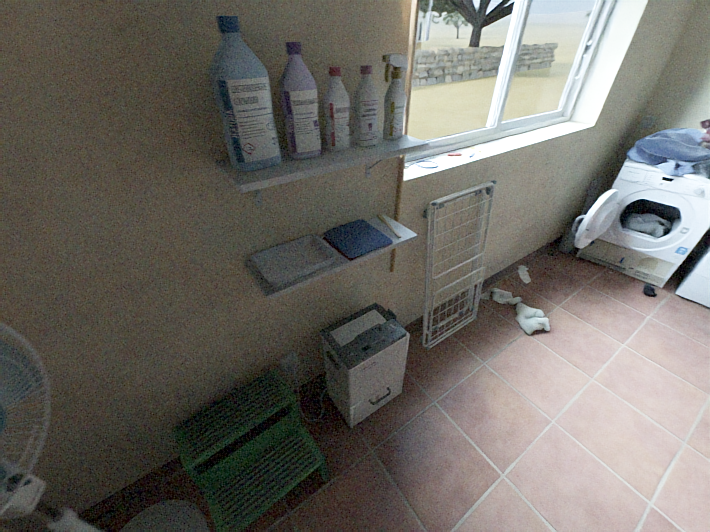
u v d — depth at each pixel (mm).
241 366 1308
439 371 1804
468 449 1467
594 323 2104
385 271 1561
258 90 703
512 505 1294
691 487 1346
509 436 1515
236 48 651
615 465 1414
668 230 2485
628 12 1786
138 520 1236
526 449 1470
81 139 676
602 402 1655
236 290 1103
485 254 2128
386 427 1548
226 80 658
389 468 1403
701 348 1938
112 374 991
